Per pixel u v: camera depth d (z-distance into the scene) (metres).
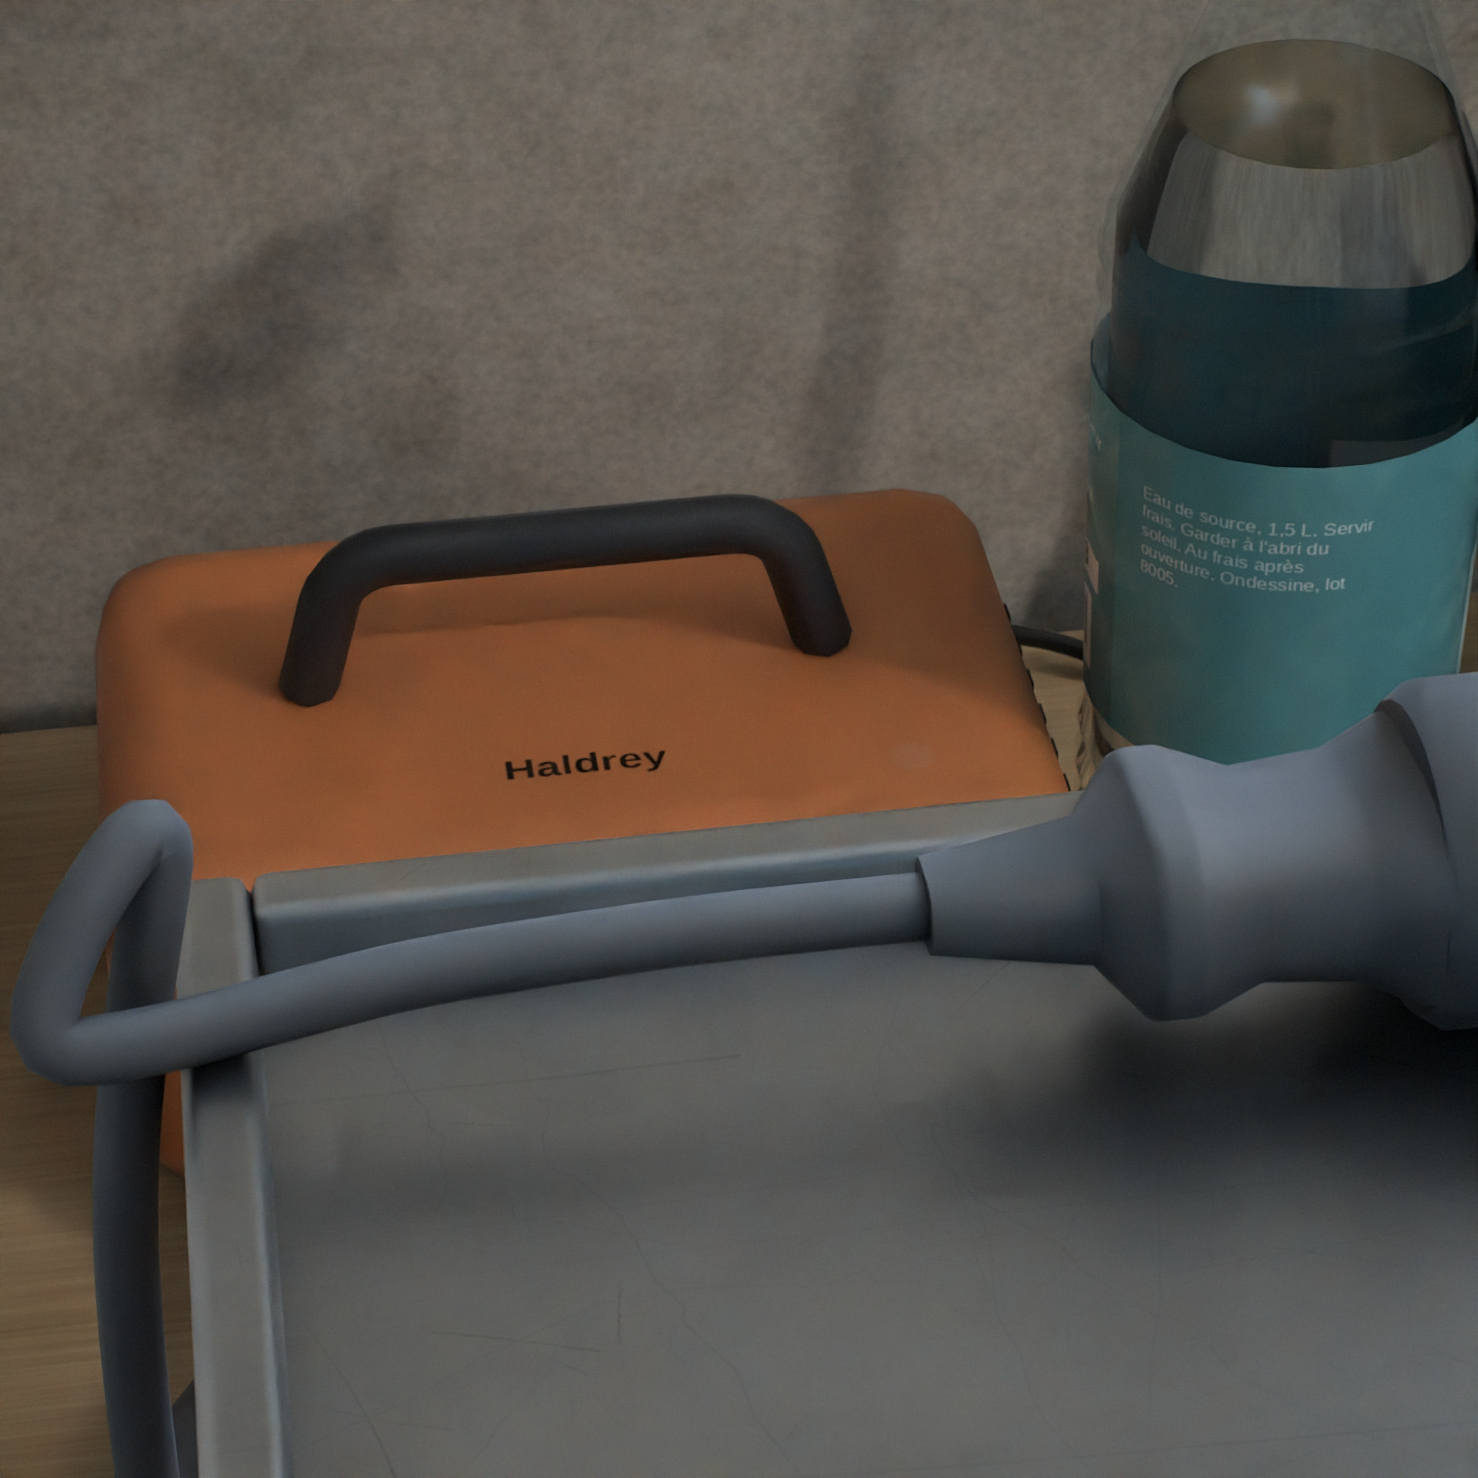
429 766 0.885
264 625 0.930
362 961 0.383
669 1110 0.392
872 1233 0.378
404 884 0.406
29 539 1.051
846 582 0.941
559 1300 0.371
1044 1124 0.390
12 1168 0.928
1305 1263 0.374
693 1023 0.403
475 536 0.887
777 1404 0.360
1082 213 1.038
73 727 1.069
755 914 0.385
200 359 1.026
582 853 0.409
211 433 1.039
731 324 1.042
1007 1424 0.358
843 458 1.073
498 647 0.922
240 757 0.889
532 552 0.888
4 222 0.994
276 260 1.012
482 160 1.003
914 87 1.009
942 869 0.388
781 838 0.411
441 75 0.987
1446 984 0.385
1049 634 1.070
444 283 1.023
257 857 0.862
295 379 1.033
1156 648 0.873
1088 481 0.881
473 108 0.994
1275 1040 0.399
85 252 1.002
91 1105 0.945
